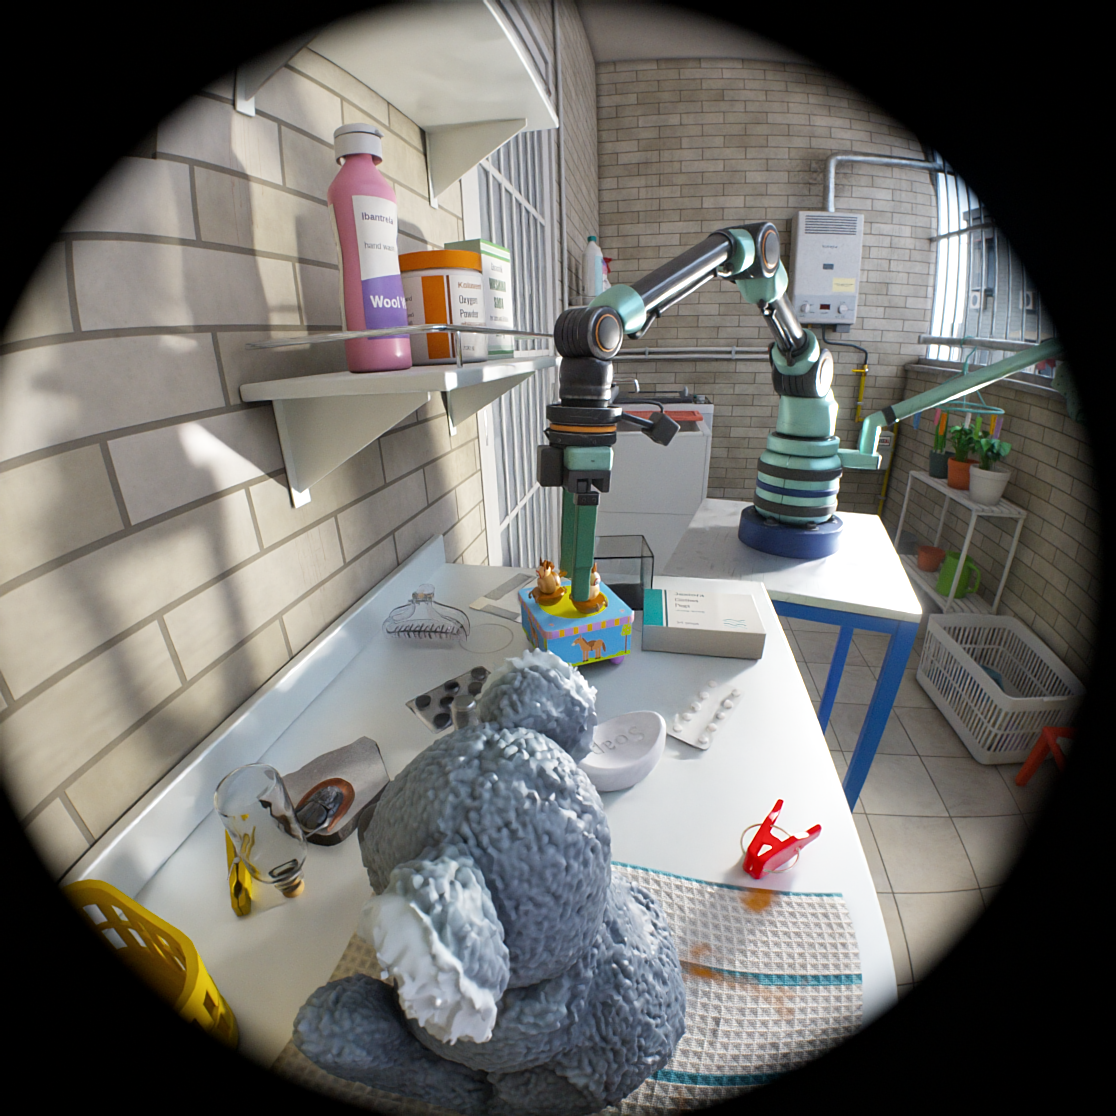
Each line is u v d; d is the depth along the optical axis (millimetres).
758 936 268
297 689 472
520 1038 166
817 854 317
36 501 248
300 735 451
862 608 664
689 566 802
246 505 417
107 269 271
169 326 326
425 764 175
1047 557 1501
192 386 352
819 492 782
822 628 2148
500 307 697
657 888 304
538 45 1234
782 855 305
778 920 276
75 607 276
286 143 408
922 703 1644
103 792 291
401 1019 208
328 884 314
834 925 267
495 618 640
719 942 268
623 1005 186
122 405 298
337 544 551
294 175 426
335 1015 186
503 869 153
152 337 314
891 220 2335
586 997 184
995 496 1656
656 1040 187
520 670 215
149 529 327
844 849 317
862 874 298
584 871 166
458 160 677
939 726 1531
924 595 2365
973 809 1210
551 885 156
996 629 1662
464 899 132
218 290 364
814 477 772
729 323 2759
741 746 418
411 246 664
